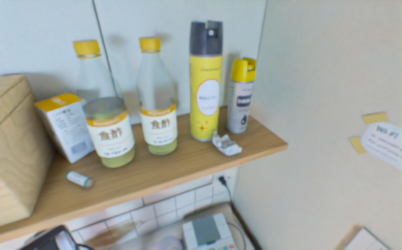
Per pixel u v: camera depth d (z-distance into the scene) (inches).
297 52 15.66
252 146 15.21
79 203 10.77
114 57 15.02
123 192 11.40
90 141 14.43
